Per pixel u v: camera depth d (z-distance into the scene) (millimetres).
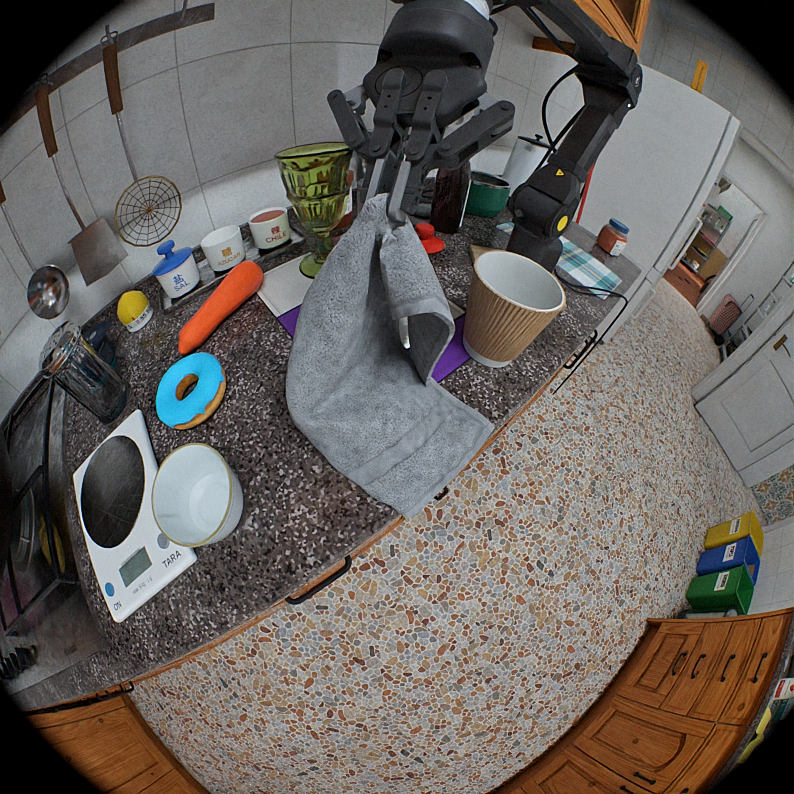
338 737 552
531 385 324
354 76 291
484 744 545
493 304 244
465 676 745
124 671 97
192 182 296
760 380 899
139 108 114
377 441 237
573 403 1424
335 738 547
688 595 805
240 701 572
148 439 234
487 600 917
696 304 2667
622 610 851
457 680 735
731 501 1118
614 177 924
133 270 322
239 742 433
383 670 750
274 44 157
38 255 127
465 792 365
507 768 442
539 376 332
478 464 1212
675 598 833
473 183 494
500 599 919
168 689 488
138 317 314
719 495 1149
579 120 209
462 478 1175
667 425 1415
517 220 352
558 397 1435
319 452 263
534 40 272
